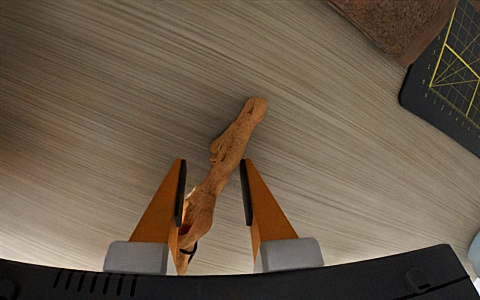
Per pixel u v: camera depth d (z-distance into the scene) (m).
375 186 0.149
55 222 0.122
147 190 0.125
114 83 0.106
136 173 0.121
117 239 0.131
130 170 0.120
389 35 0.101
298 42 0.114
